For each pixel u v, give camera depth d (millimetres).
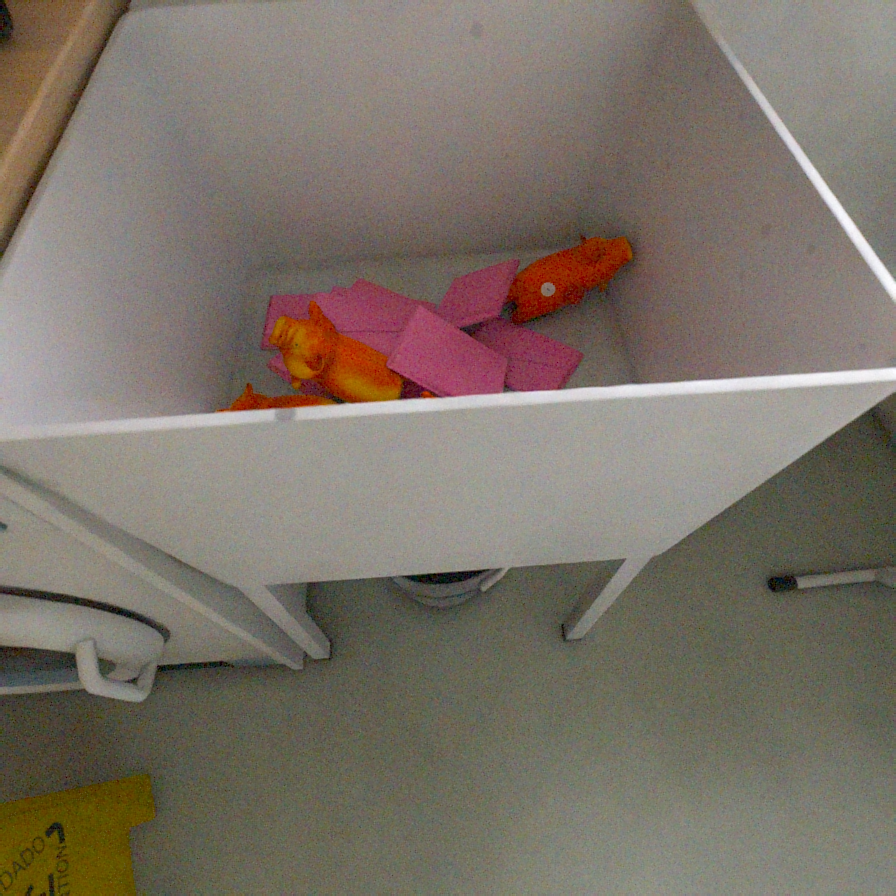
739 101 445
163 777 960
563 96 616
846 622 1075
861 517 1186
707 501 438
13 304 341
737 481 403
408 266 783
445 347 632
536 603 1105
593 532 491
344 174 675
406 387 658
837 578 1093
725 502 444
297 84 587
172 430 279
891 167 862
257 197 692
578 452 338
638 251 642
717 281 487
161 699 1025
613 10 551
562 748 973
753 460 369
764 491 1221
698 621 1081
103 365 425
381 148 651
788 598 1100
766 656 1045
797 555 1145
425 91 602
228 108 602
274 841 911
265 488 353
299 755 974
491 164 677
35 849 704
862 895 865
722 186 473
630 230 661
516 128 642
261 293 760
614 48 580
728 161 463
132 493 345
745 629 1071
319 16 539
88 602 634
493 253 787
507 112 626
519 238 770
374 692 1025
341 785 950
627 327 683
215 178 660
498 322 714
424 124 631
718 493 423
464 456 332
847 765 953
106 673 768
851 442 1282
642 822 916
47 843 722
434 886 877
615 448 337
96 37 487
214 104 598
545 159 676
